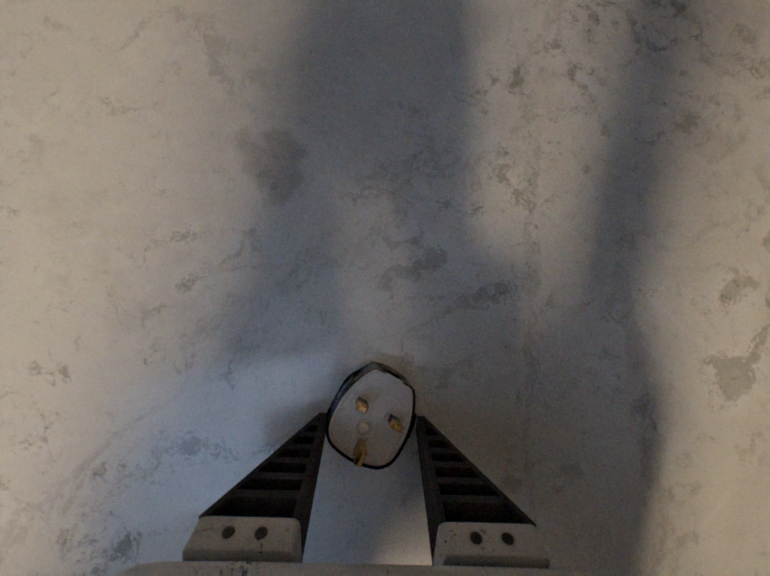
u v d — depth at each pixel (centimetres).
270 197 22.9
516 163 25.0
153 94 22.8
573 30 26.8
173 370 21.0
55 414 20.1
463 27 25.8
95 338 20.8
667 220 25.7
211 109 23.1
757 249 26.2
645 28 27.5
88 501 19.8
